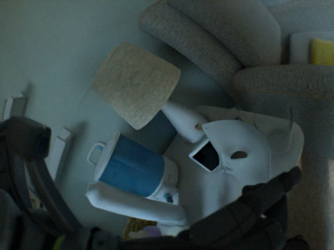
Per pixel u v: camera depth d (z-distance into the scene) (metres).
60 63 0.334
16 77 0.237
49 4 0.192
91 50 0.373
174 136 0.586
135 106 0.265
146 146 0.547
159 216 0.217
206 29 0.326
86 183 0.476
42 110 0.342
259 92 0.281
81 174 0.460
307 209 0.192
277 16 0.291
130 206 0.191
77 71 0.374
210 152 0.261
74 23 0.303
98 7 0.318
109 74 0.233
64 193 0.437
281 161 0.157
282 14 0.252
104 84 0.245
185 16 0.320
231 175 0.241
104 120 0.458
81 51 0.358
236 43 0.294
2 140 0.064
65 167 0.425
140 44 0.437
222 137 0.236
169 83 0.261
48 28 0.252
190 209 0.270
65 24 0.286
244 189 0.083
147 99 0.257
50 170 0.311
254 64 0.316
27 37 0.205
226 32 0.280
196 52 0.362
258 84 0.271
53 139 0.385
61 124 0.391
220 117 0.375
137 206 0.199
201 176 0.312
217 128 0.233
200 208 0.251
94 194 0.164
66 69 0.352
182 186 0.345
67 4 0.245
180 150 0.457
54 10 0.226
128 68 0.236
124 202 0.188
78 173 0.454
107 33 0.376
